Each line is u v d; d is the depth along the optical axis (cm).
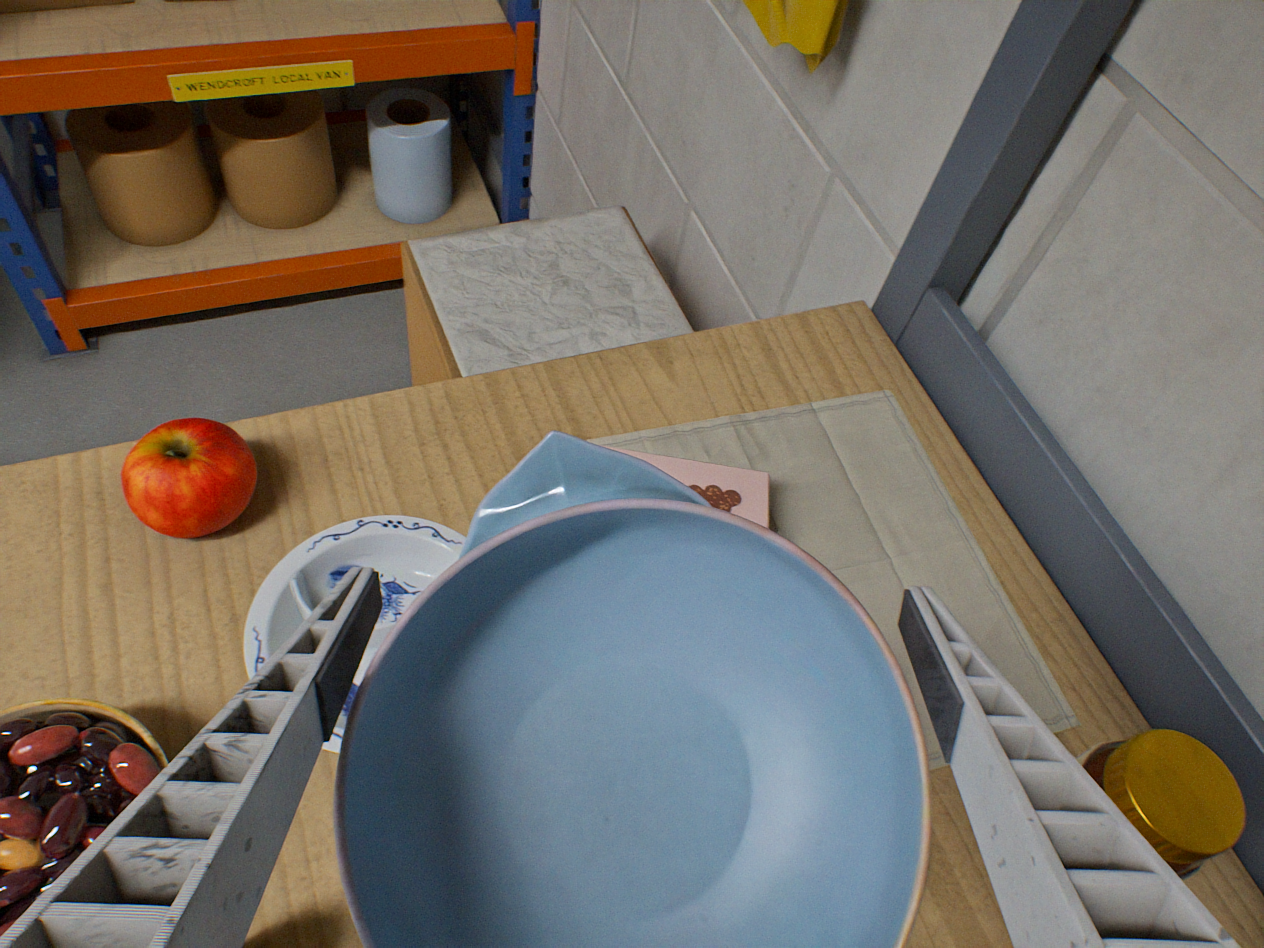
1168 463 57.2
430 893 17.2
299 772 13.8
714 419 65.0
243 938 12.0
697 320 118.2
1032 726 13.8
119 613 51.5
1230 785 44.3
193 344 174.5
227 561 54.1
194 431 52.0
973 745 13.9
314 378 173.8
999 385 62.4
